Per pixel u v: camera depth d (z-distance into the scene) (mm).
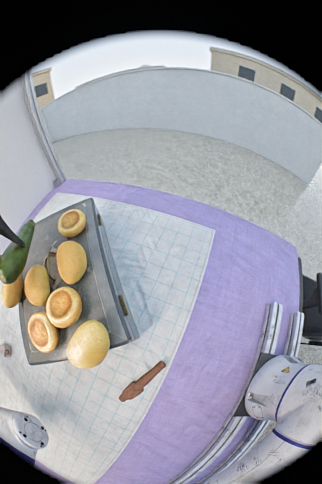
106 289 257
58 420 194
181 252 435
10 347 281
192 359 313
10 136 186
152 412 249
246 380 274
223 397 260
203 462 117
